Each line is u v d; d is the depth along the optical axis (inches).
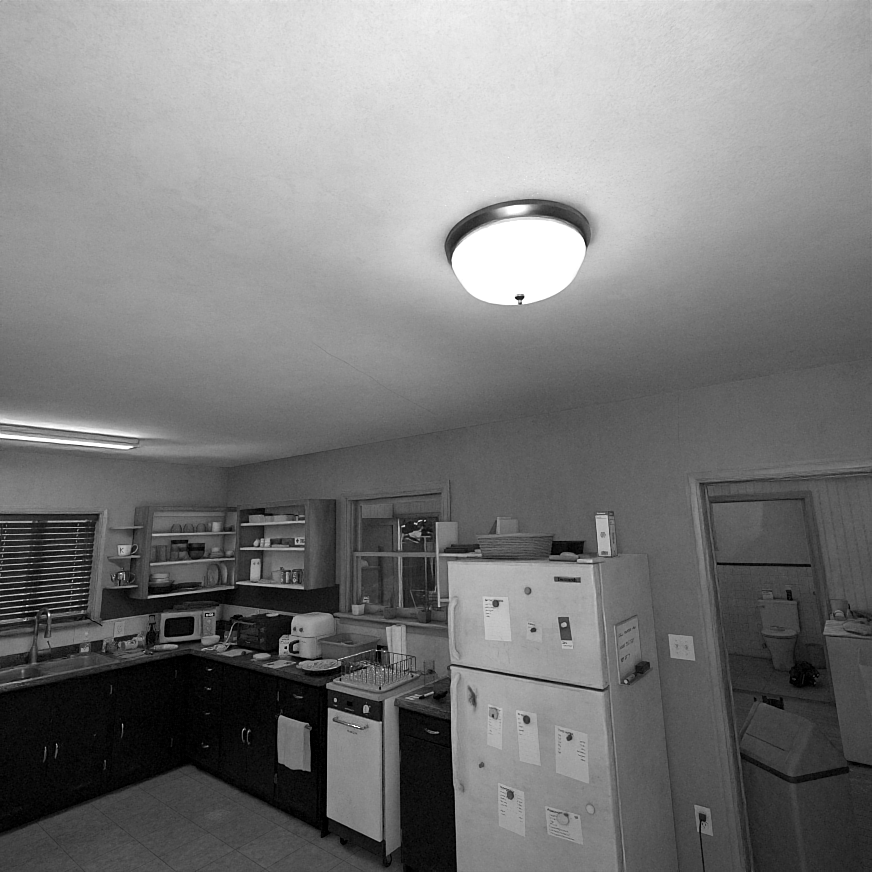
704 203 44.89
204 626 180.67
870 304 67.49
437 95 32.86
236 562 182.69
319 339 74.22
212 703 158.25
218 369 86.47
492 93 32.83
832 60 31.16
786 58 30.93
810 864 94.83
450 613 96.65
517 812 85.94
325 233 47.77
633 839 81.32
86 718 145.45
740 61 31.05
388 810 113.49
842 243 52.15
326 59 30.13
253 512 191.02
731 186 42.70
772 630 256.39
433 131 35.84
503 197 43.28
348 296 60.81
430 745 107.38
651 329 74.06
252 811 137.37
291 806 130.82
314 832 126.99
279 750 132.01
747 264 55.90
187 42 28.84
